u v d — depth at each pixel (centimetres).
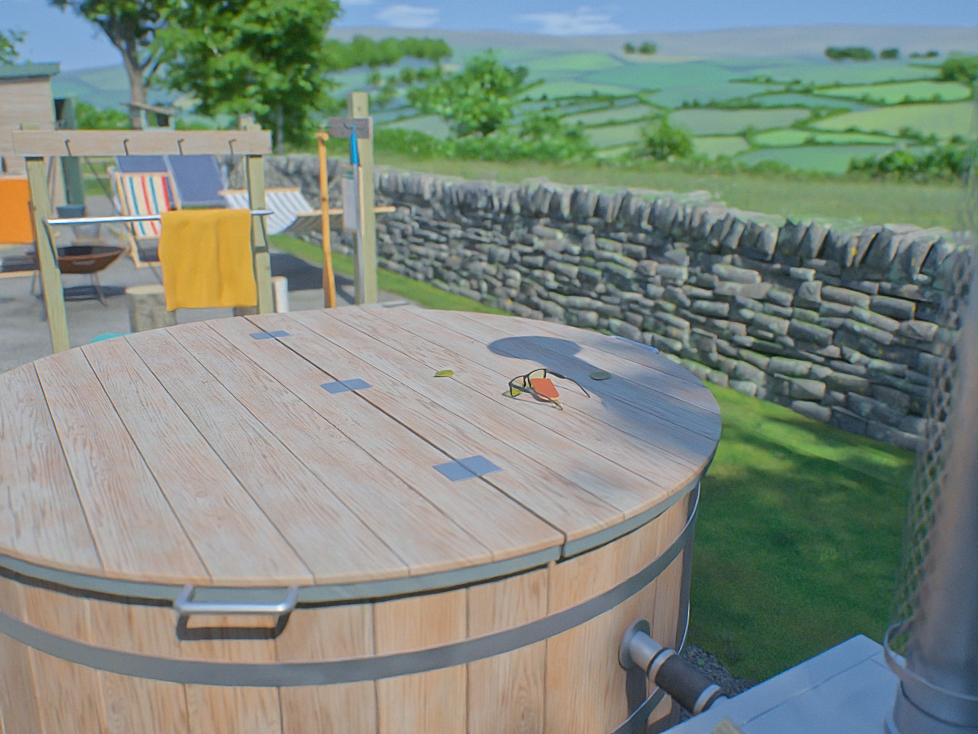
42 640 125.0
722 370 524.9
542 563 122.0
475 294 766.8
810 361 469.8
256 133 410.8
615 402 180.5
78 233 910.5
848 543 325.8
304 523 124.7
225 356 213.0
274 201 918.8
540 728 134.6
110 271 899.7
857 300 443.1
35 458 147.7
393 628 118.7
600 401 181.0
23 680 131.1
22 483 137.5
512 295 714.6
